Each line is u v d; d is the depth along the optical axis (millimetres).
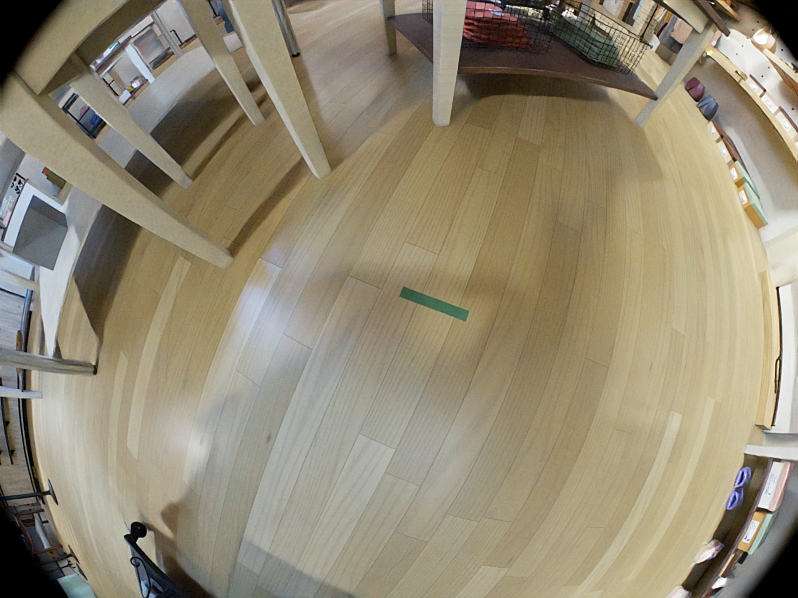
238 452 461
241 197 633
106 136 632
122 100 811
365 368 507
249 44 224
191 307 555
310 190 621
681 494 335
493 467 443
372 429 475
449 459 453
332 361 512
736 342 439
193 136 764
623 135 674
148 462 435
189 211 641
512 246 560
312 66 825
